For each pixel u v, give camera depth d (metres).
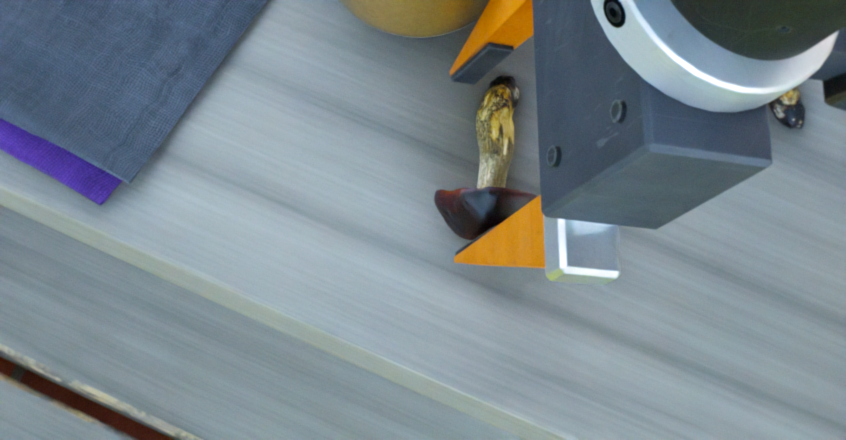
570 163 0.452
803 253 0.564
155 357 0.874
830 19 0.383
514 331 0.556
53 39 0.586
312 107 0.585
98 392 0.868
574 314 0.558
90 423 0.862
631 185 0.440
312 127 0.583
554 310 0.558
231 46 0.590
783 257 0.564
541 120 0.472
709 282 0.561
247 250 0.567
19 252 0.896
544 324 0.556
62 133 0.570
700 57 0.407
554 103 0.465
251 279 0.563
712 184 0.440
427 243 0.567
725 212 0.570
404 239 0.568
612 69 0.434
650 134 0.414
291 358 0.873
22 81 0.580
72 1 0.592
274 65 0.591
